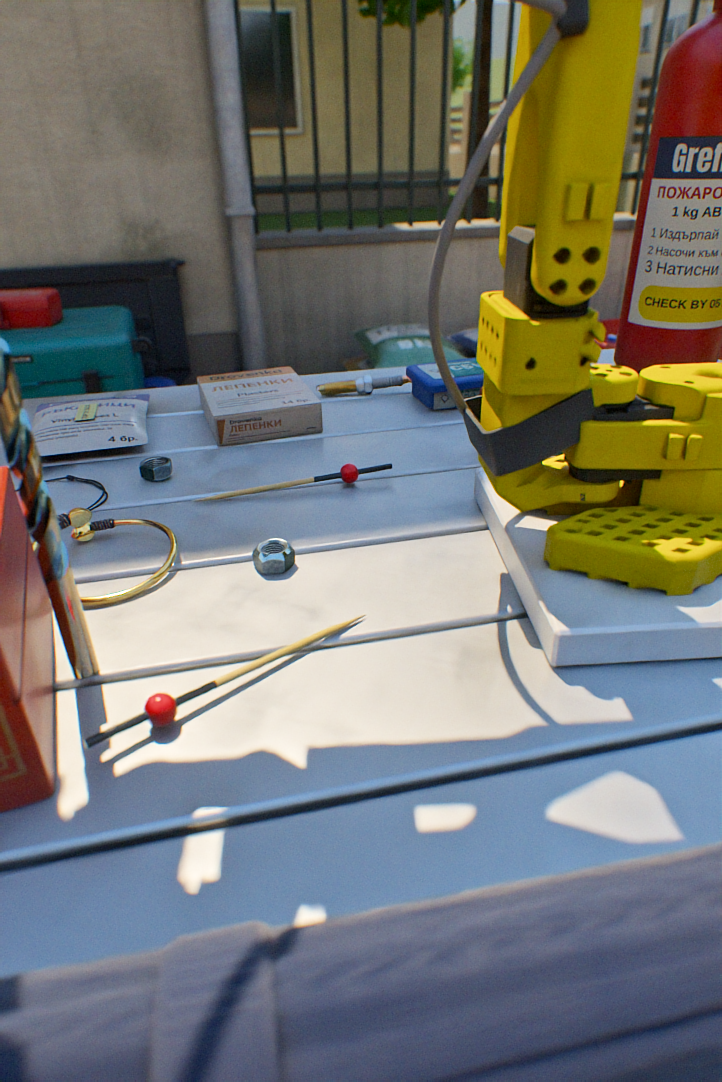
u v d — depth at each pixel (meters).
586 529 0.281
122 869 0.192
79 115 1.855
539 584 0.277
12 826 0.205
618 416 0.275
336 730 0.236
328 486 0.404
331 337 2.696
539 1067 0.114
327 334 2.687
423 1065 0.112
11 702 0.193
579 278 0.229
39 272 1.993
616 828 0.200
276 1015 0.116
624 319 0.563
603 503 0.322
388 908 0.143
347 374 0.599
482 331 0.279
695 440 0.269
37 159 1.882
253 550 0.326
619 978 0.123
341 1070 0.111
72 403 0.503
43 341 1.554
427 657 0.268
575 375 0.252
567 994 0.121
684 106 0.469
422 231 2.563
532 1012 0.118
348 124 2.422
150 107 1.880
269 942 0.133
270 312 2.600
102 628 0.289
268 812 0.210
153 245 2.047
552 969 0.123
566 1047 0.116
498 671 0.260
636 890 0.137
